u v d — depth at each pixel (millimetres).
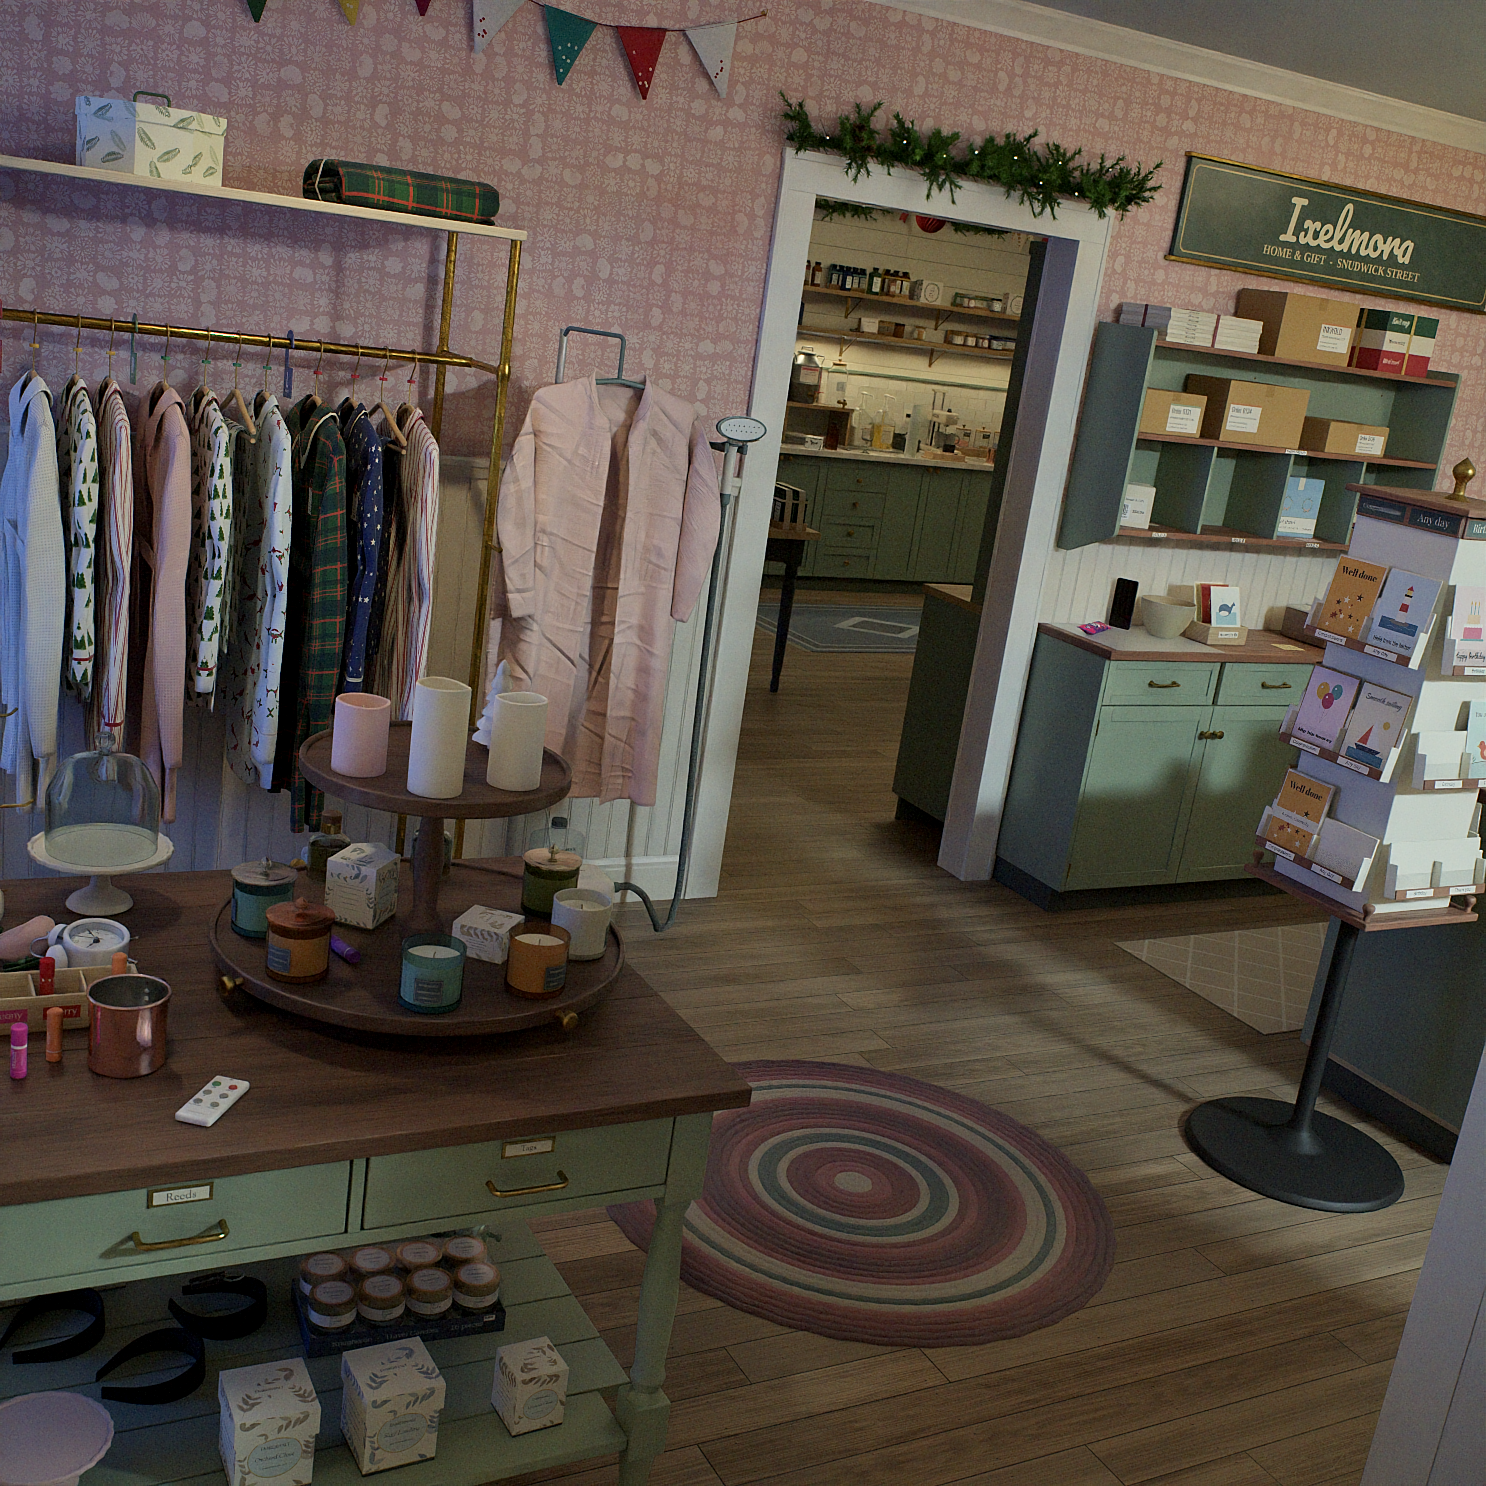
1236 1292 3382
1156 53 4953
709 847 5076
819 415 10901
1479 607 3465
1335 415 5771
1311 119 5345
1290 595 5943
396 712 4040
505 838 4755
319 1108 2066
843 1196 3524
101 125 3387
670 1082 2260
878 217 10696
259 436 3790
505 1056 2267
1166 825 5497
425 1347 2354
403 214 3593
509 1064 2246
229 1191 1991
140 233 3838
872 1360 3002
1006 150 4702
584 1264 3167
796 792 6324
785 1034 4264
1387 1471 2266
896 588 10948
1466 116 5544
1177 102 5082
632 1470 2447
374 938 2434
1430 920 3674
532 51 4131
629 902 4998
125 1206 1933
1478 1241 2137
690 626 4830
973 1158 3761
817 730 7260
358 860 2457
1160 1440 2893
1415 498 3477
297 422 3911
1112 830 5387
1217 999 4886
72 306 3817
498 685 2472
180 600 3619
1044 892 5431
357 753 2281
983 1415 2894
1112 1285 3346
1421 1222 3767
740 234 4539
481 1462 2328
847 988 4601
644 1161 2272
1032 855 5468
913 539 10821
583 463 4141
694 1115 2289
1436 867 3630
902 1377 2966
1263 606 5896
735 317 4606
